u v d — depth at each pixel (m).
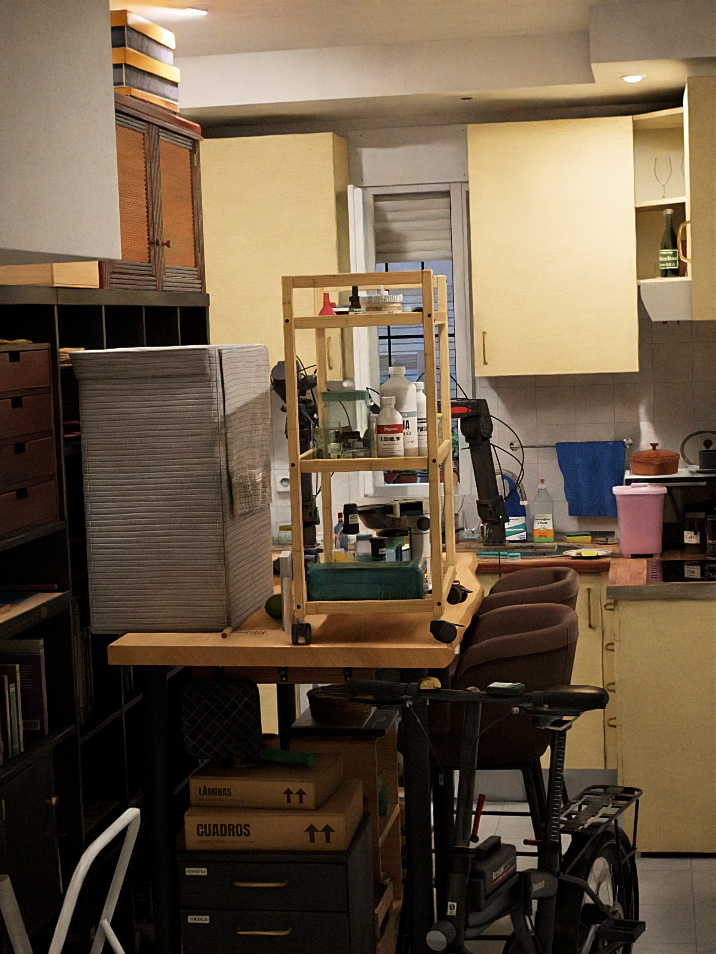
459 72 6.116
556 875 3.938
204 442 4.131
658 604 5.620
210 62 6.256
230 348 4.231
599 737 6.305
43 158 3.260
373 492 6.649
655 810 5.683
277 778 4.088
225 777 4.119
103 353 4.132
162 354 4.110
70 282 4.179
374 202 6.968
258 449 4.440
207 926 4.083
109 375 4.148
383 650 3.899
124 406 4.154
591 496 6.743
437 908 4.923
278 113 6.555
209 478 4.137
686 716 5.639
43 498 4.044
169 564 4.172
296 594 3.950
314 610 3.950
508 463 6.864
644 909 5.224
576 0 5.433
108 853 4.431
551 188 6.398
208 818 4.085
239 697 4.043
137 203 4.801
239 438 4.269
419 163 6.812
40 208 3.238
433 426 3.884
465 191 6.821
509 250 6.443
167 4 5.246
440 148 6.793
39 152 3.239
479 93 6.190
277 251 6.584
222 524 4.146
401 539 5.247
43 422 4.056
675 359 6.723
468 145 6.432
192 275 5.341
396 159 6.825
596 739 6.307
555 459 6.833
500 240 6.445
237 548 4.257
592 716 6.302
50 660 4.192
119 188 4.645
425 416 4.092
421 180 6.817
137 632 4.203
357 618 4.298
